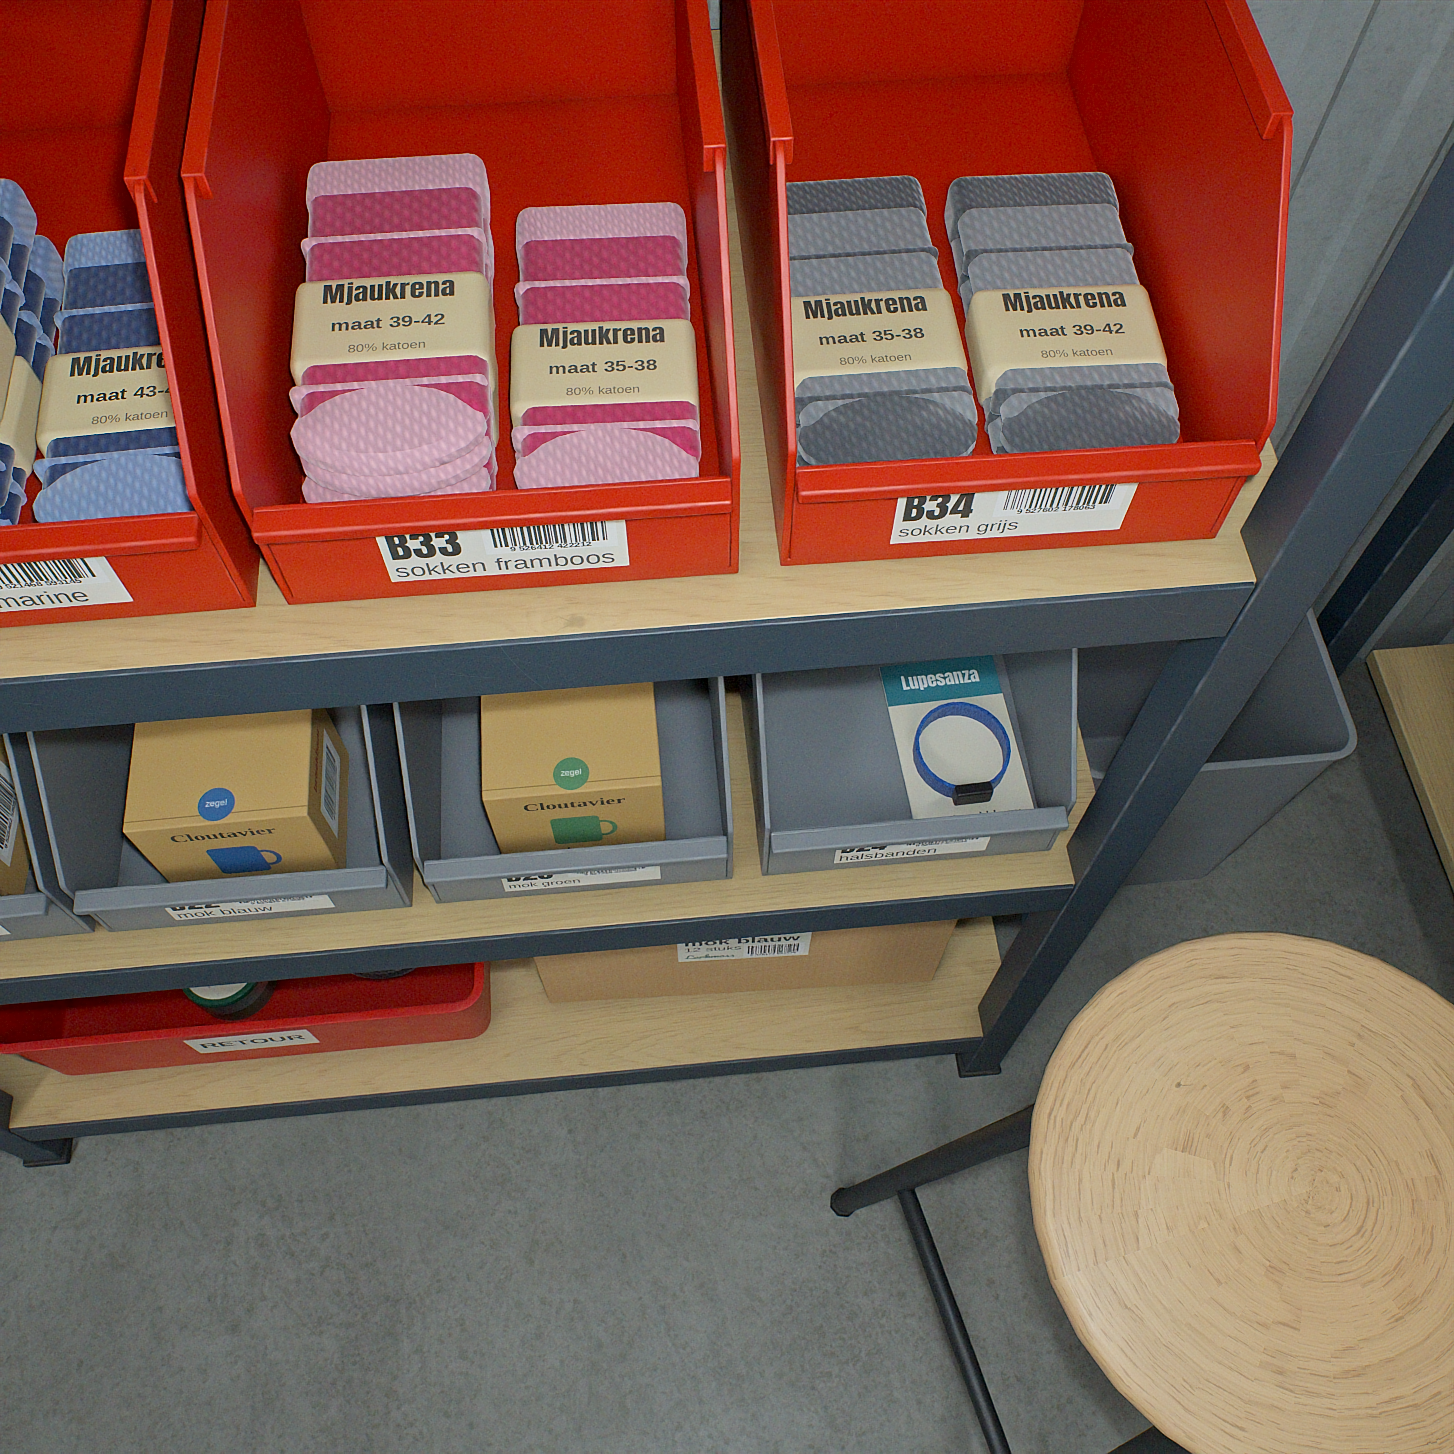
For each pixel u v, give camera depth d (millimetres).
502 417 688
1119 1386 704
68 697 635
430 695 665
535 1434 1273
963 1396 1291
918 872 988
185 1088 1297
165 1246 1351
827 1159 1395
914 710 1042
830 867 982
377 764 888
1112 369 666
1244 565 656
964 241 715
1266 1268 726
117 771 986
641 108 803
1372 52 927
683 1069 1316
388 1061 1311
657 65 793
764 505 672
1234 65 588
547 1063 1311
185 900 898
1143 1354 707
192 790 891
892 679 1055
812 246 705
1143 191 712
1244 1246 731
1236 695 745
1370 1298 719
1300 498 602
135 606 628
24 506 659
